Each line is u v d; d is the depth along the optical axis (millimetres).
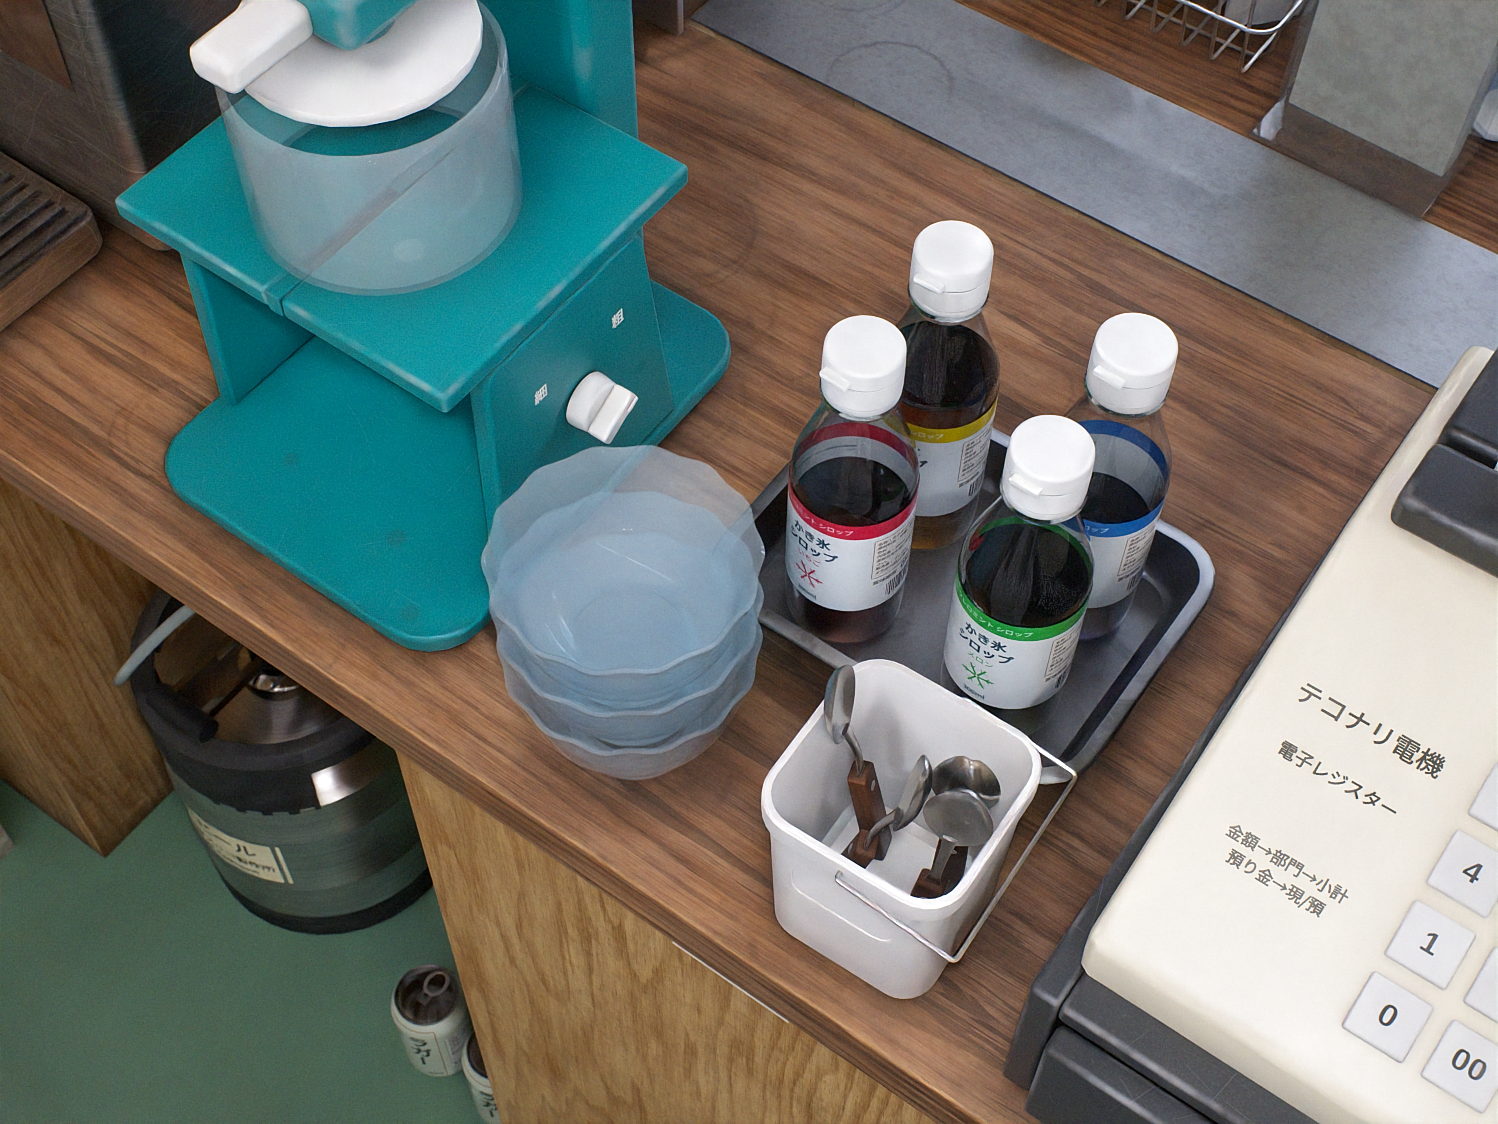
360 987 1813
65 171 1076
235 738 1648
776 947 875
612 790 919
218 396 1030
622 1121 1284
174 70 1008
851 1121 1000
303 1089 1759
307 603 976
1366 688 757
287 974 1820
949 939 823
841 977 867
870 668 824
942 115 1173
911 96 1182
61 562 1604
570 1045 1232
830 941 848
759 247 1114
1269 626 972
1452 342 1075
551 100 925
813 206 1133
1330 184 1143
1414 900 726
